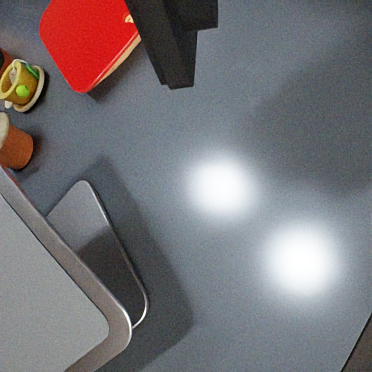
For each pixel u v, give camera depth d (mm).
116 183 278
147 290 237
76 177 309
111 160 288
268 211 201
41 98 382
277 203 199
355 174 177
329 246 177
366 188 173
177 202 240
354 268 167
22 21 476
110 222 269
